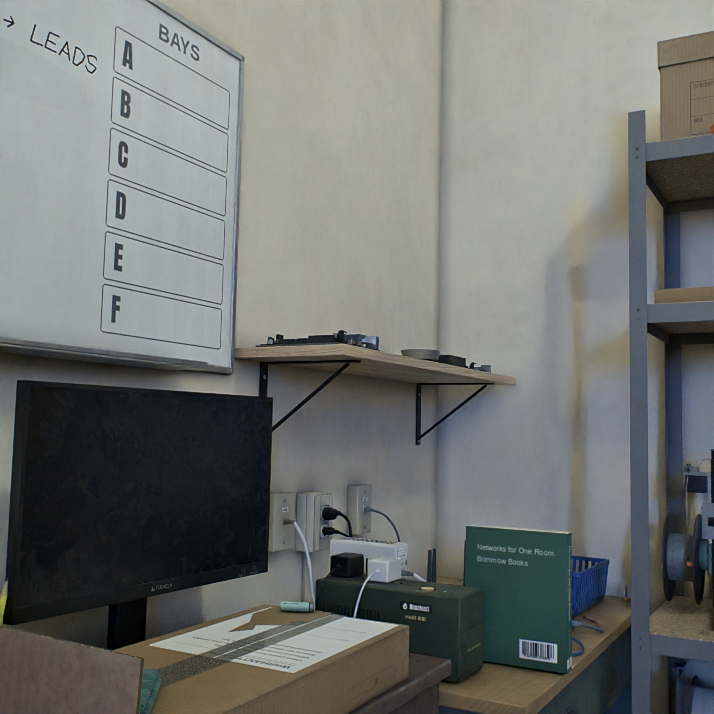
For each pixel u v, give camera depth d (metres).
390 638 1.139
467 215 2.456
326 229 1.926
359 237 2.062
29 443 1.036
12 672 0.457
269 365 1.716
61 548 1.072
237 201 1.611
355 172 2.052
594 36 2.315
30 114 1.198
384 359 1.619
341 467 1.960
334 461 1.933
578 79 2.327
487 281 2.407
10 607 1.011
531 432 2.304
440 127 2.518
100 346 1.303
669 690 2.036
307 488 1.830
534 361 2.318
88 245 1.287
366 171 2.102
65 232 1.249
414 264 2.335
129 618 1.235
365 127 2.103
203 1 1.559
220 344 1.562
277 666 0.971
